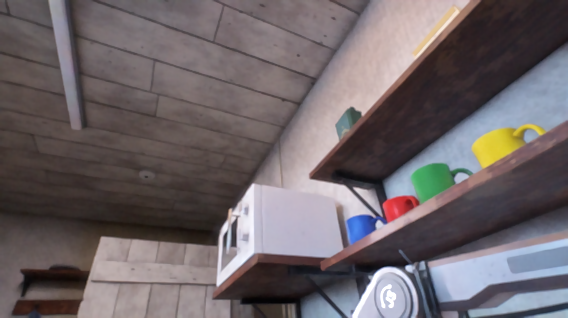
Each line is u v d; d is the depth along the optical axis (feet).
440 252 2.321
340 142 2.601
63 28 3.918
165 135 6.047
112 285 6.200
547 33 1.799
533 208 1.705
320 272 2.918
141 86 4.983
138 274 6.489
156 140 6.159
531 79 2.018
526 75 2.052
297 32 4.405
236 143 6.453
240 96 5.349
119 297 6.146
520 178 1.375
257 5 4.026
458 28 1.720
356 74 4.042
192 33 4.283
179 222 9.564
